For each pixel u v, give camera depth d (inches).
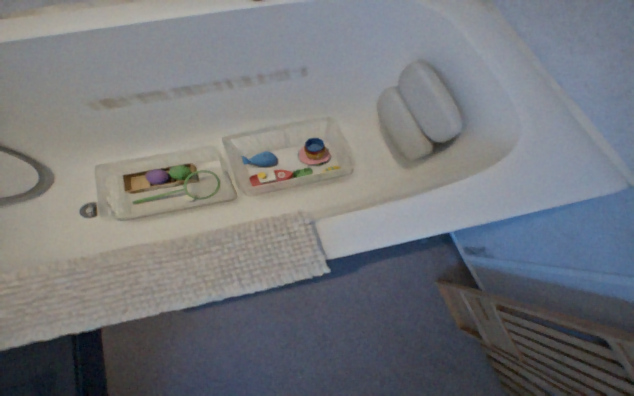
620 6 11.01
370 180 28.89
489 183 12.57
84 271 10.51
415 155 21.15
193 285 10.34
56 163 27.09
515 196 12.38
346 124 30.77
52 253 25.03
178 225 27.08
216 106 25.24
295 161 29.71
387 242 11.57
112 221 27.22
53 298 9.83
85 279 10.10
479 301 25.21
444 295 31.04
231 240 10.87
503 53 15.28
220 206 27.89
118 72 18.94
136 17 15.72
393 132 22.51
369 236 11.63
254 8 16.48
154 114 24.38
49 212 26.69
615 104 12.33
